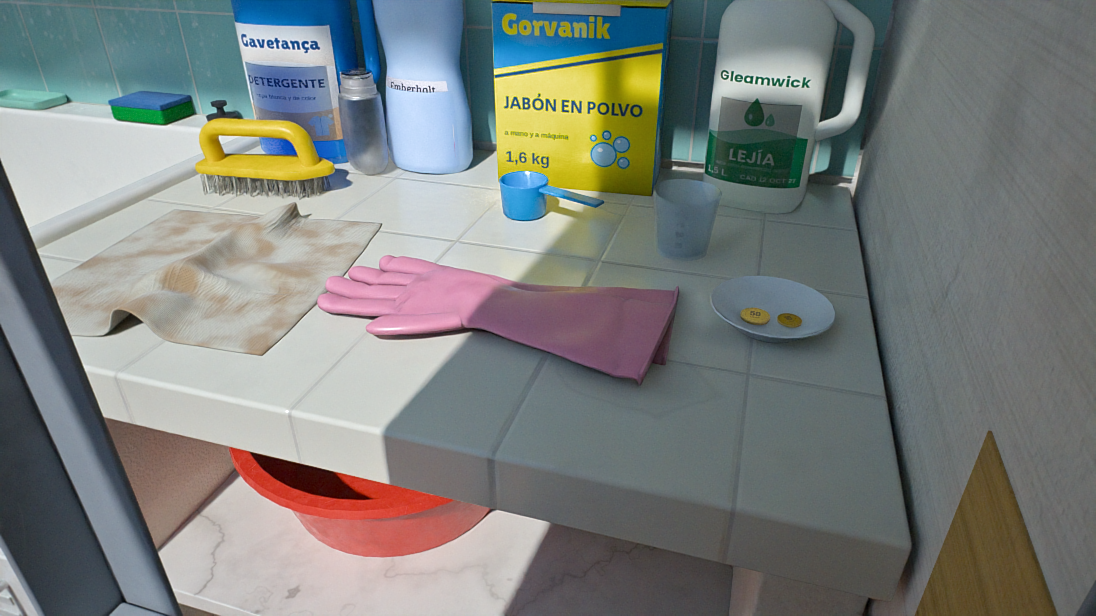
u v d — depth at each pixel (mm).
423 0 793
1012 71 364
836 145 842
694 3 813
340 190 848
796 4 686
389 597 814
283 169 806
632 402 496
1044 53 324
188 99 1075
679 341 563
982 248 369
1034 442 274
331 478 975
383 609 800
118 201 794
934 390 415
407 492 953
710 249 709
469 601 810
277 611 798
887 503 414
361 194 837
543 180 780
